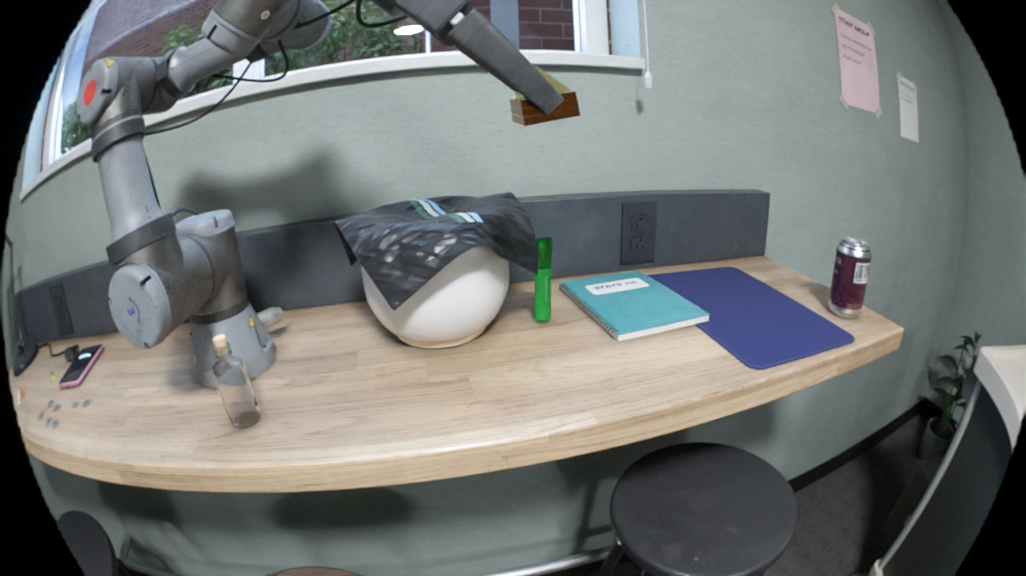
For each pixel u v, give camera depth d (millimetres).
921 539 631
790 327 592
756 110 848
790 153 904
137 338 342
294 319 689
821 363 505
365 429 432
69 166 525
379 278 494
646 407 454
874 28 839
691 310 642
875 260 1109
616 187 838
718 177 880
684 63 780
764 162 895
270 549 951
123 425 386
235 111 627
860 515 1205
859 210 1022
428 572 1088
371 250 494
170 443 375
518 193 800
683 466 742
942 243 1232
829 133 914
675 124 820
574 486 1078
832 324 589
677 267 860
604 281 769
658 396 471
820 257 1032
